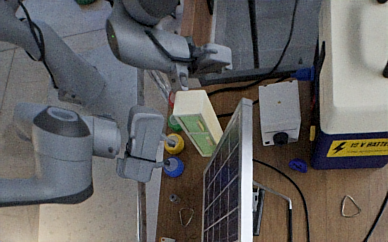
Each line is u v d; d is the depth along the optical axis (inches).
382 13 16.46
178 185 28.63
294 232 25.41
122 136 31.64
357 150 21.14
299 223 25.44
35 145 14.70
